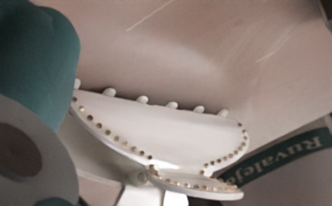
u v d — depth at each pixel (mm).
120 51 333
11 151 63
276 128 447
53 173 65
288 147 641
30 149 64
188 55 352
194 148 364
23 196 61
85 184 432
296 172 634
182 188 326
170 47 342
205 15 330
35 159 64
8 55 110
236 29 347
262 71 386
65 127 348
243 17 340
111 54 333
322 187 630
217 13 332
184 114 376
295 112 437
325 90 425
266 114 428
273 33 359
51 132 68
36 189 62
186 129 367
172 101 383
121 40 327
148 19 320
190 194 328
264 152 647
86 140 355
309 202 629
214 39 348
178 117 370
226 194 340
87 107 329
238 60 370
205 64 364
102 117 331
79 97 331
